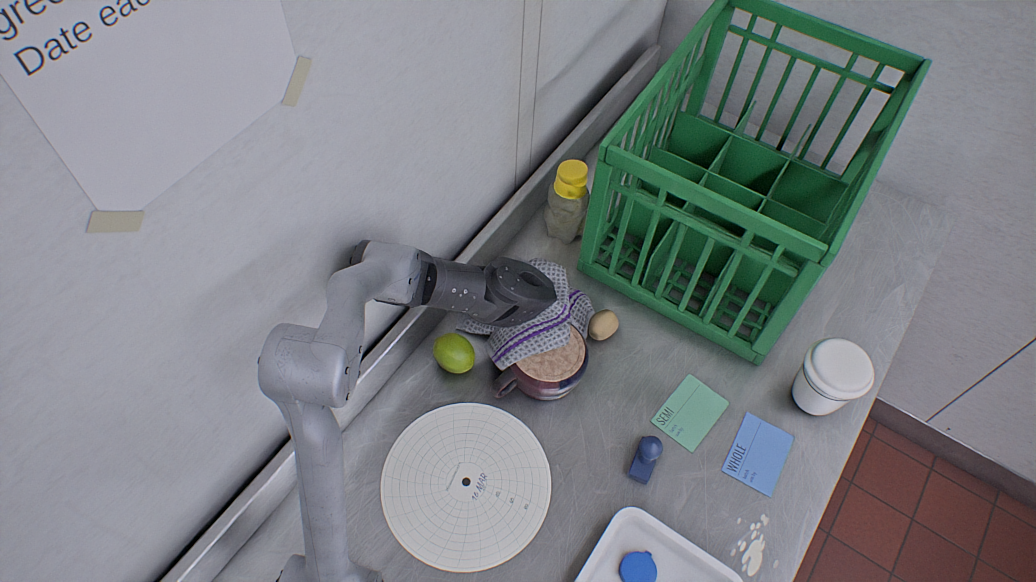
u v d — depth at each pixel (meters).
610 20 1.234
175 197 0.605
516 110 1.094
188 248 0.649
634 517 0.976
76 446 0.658
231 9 0.556
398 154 0.870
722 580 0.945
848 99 1.353
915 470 1.878
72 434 0.645
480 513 0.997
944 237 1.283
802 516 1.008
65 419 0.629
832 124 1.408
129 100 0.521
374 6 0.696
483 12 0.871
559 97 1.214
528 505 1.005
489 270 0.985
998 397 1.645
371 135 0.802
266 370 0.613
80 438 0.657
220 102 0.594
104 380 0.645
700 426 1.075
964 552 1.769
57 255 0.537
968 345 1.591
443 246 1.121
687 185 0.941
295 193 0.739
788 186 1.255
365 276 0.713
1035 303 1.423
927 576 1.736
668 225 1.187
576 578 0.956
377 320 1.055
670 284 1.201
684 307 1.137
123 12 0.484
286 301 0.826
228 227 0.680
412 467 1.030
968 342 1.586
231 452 0.894
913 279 1.232
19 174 0.481
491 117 1.034
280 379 0.612
